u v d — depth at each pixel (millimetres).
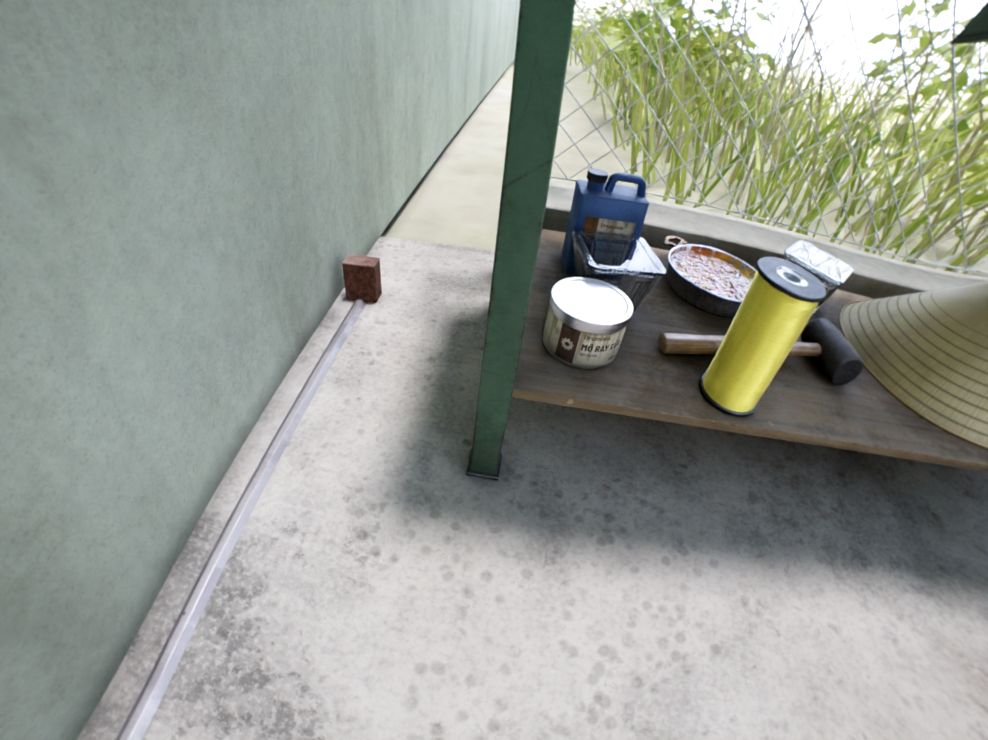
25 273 288
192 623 473
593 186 652
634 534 598
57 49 272
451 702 439
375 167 1056
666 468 682
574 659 476
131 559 447
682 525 608
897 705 420
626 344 608
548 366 567
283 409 737
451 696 444
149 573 479
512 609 520
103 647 402
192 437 548
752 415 519
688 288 676
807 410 529
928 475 670
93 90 308
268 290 685
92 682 387
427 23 1214
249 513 593
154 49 355
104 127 329
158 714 397
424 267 1082
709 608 516
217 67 449
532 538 592
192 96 425
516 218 393
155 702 403
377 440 701
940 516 606
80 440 367
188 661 443
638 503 635
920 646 465
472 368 831
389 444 697
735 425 508
